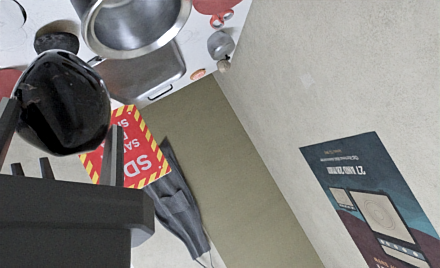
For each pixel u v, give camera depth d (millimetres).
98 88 180
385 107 514
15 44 432
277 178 1454
